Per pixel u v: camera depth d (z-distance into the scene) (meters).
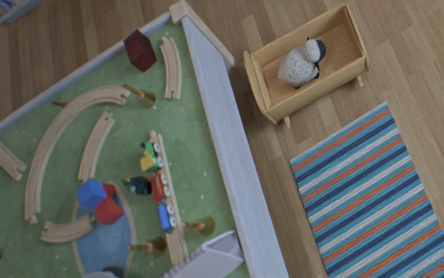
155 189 0.770
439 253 1.141
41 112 0.888
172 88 0.853
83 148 0.848
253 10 1.447
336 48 1.294
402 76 1.313
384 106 1.284
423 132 1.252
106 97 0.865
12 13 1.512
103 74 0.897
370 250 1.163
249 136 1.308
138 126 0.849
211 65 0.951
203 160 0.811
